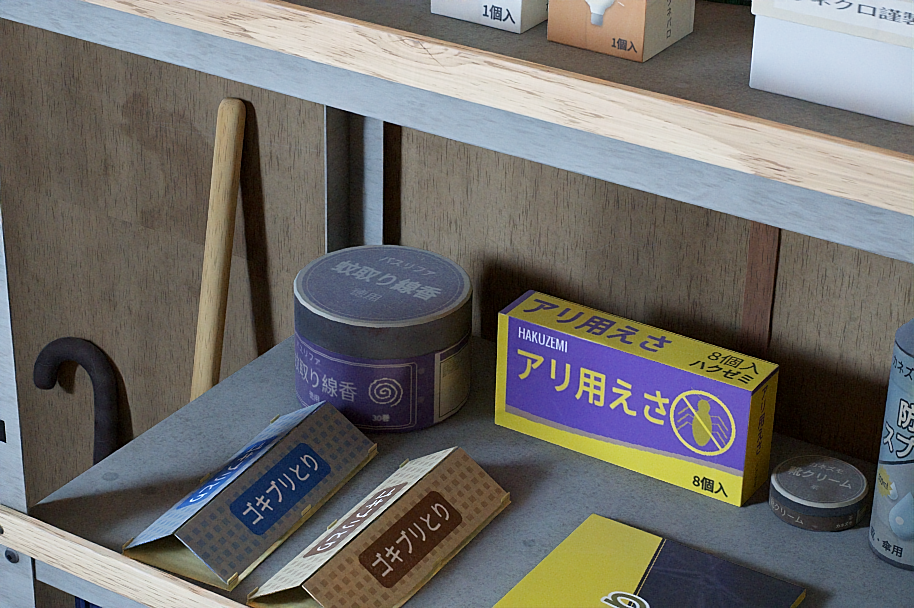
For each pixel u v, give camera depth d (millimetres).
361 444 1627
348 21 1164
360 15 1255
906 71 1111
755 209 1084
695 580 1481
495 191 1760
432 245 1819
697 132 1068
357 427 1659
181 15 1226
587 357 1602
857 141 1102
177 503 1556
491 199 1766
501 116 1148
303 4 1270
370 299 1651
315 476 1580
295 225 1897
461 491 1554
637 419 1599
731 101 1147
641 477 1613
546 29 1240
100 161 2000
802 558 1522
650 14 1188
